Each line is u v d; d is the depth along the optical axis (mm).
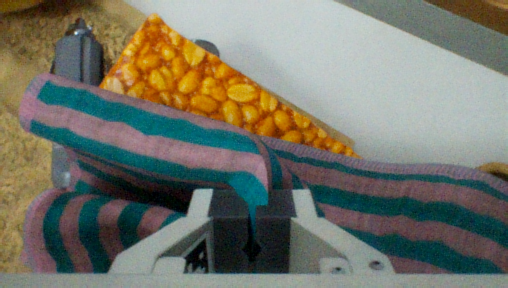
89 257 139
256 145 114
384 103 197
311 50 204
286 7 211
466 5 323
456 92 198
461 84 199
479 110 195
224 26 208
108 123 115
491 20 324
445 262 117
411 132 193
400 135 192
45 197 136
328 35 207
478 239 118
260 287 62
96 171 151
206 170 113
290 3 212
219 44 206
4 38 202
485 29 335
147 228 121
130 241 132
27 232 135
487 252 118
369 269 78
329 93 198
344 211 150
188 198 144
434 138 192
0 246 175
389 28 208
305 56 204
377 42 205
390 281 64
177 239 88
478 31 341
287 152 150
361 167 152
